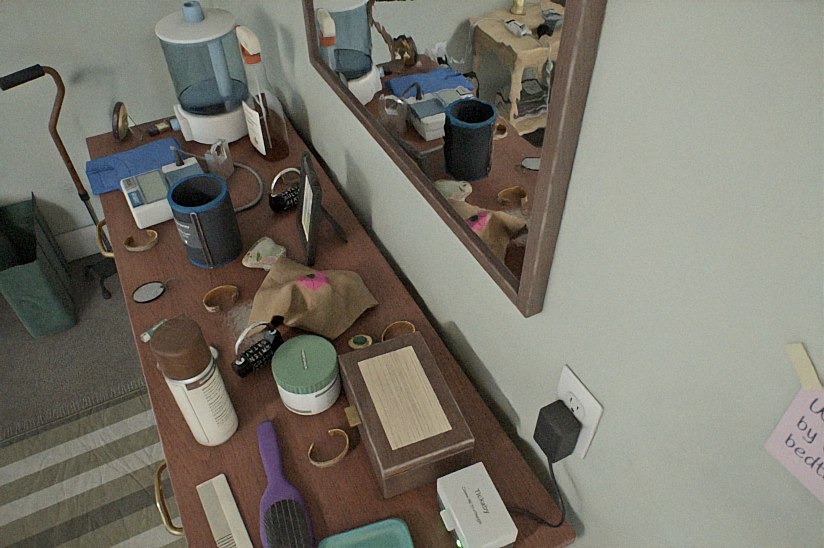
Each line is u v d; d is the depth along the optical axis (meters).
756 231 0.425
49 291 2.041
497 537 0.745
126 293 1.121
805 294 0.406
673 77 0.445
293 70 1.405
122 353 2.102
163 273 1.156
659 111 0.468
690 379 0.538
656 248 0.522
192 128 1.417
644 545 0.704
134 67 2.083
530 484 0.860
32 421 1.919
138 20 1.996
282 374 0.899
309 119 1.422
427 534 0.813
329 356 0.920
